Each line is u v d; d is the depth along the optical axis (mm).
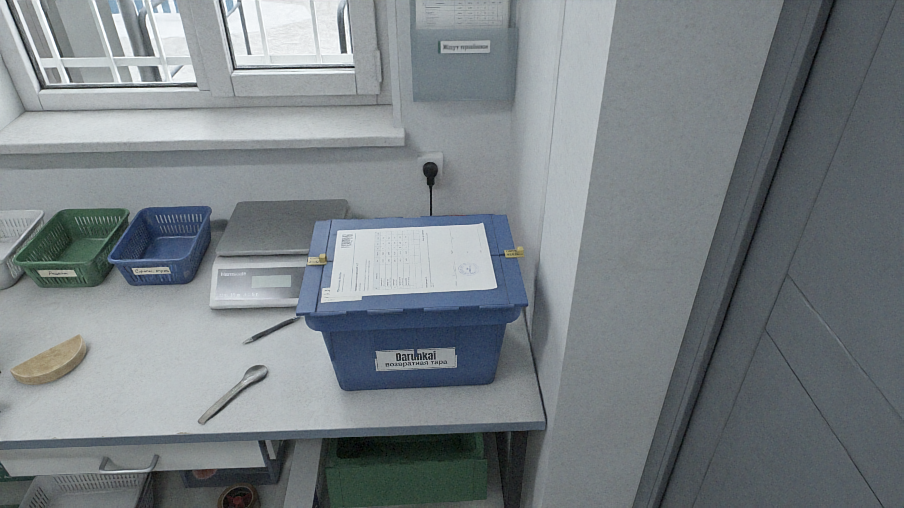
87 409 1192
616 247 890
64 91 1644
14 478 1741
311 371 1271
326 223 1269
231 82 1617
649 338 1001
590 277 921
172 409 1191
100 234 1721
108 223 1701
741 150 795
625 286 934
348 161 1622
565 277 987
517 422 1166
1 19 1520
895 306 563
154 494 1717
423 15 1399
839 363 640
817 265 675
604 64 740
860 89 602
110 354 1311
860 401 610
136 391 1228
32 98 1639
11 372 1238
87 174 1611
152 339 1348
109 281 1513
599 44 759
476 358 1183
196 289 1488
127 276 1472
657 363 1036
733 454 877
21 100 1641
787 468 743
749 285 817
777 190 746
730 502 889
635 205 849
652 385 1068
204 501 1699
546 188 1122
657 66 735
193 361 1294
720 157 811
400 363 1178
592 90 797
